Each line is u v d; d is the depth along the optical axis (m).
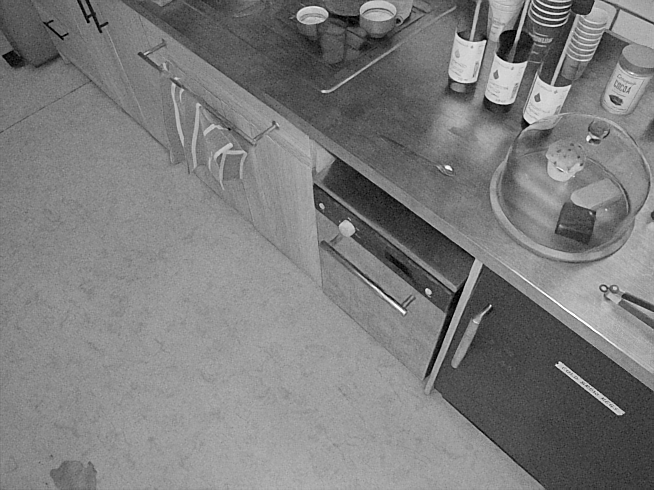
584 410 1.058
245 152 1.556
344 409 1.706
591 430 1.085
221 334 1.871
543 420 1.220
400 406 1.704
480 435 1.642
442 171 1.048
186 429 1.688
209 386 1.766
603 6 1.145
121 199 2.236
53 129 2.500
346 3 1.385
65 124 2.516
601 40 1.183
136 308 1.941
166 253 2.072
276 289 1.964
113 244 2.107
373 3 1.293
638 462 1.023
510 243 0.950
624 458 1.053
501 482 1.562
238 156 1.581
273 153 1.434
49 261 2.073
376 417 1.688
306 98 1.186
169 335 1.876
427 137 1.104
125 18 1.644
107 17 1.770
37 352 1.855
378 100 1.173
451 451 1.619
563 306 0.876
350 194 1.282
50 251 2.100
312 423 1.685
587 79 1.191
